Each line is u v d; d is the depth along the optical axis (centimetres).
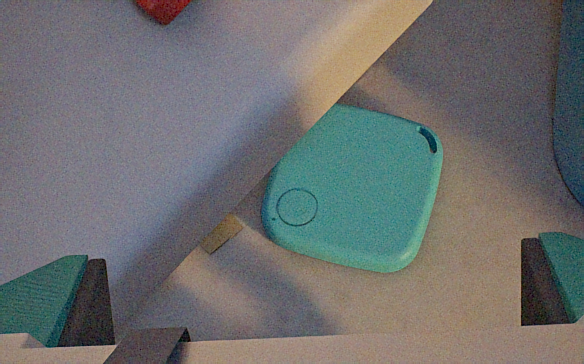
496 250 33.4
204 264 33.6
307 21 22.9
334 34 22.8
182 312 33.1
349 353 11.1
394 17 23.6
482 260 33.3
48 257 23.5
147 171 23.3
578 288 14.4
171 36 23.5
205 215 24.0
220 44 23.3
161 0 22.8
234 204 24.5
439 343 11.1
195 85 23.3
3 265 23.8
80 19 24.1
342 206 33.2
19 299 15.0
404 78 35.3
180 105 23.3
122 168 23.4
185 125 23.2
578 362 10.7
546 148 34.4
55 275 15.7
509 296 32.9
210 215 24.2
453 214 33.8
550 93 35.0
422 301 33.0
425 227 33.2
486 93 35.0
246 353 11.2
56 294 15.1
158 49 23.6
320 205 33.3
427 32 35.8
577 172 31.8
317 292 33.2
